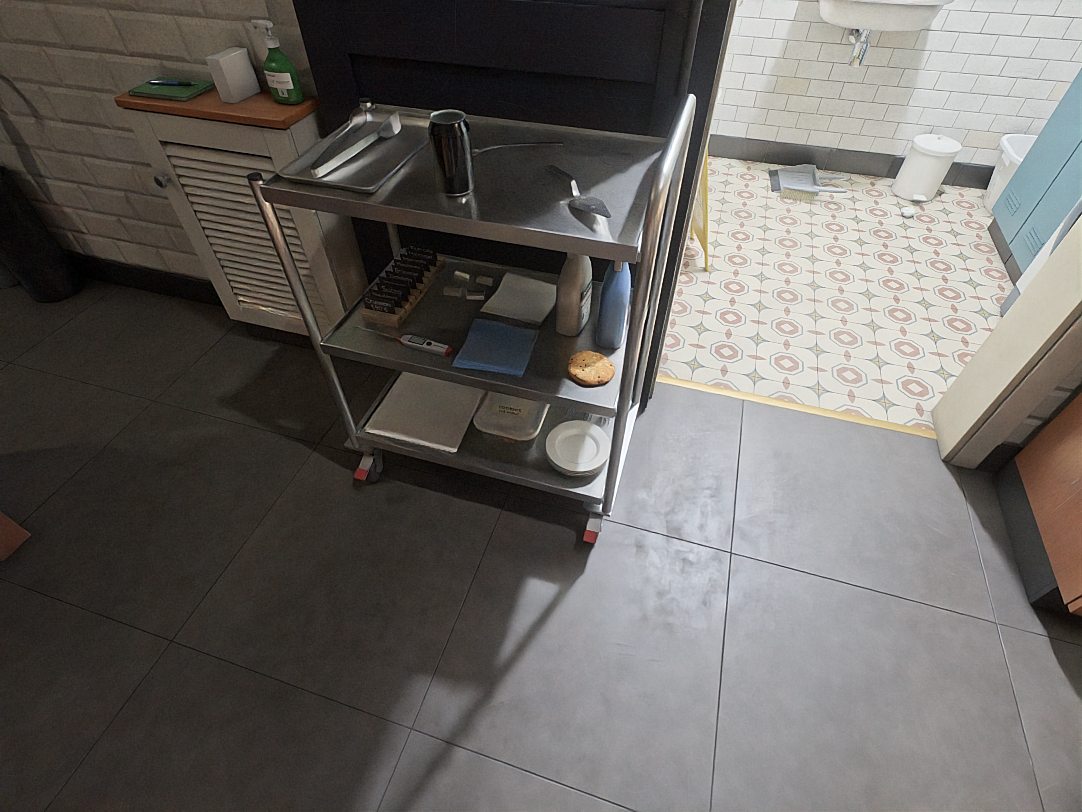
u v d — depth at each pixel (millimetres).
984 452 1540
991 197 2567
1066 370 1309
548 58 1122
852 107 2676
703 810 1053
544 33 1092
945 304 2118
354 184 957
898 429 1691
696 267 2290
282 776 1090
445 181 902
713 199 2685
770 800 1063
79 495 1536
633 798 1065
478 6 1094
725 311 2091
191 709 1172
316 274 1621
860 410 1747
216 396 1793
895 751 1118
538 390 1110
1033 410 1415
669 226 1173
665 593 1342
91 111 1643
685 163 1185
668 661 1235
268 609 1317
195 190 1537
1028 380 1354
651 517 1485
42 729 1147
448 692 1193
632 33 1048
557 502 1518
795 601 1328
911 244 2406
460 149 869
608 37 1065
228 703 1179
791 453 1632
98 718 1161
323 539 1442
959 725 1150
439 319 1264
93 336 1997
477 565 1392
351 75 1269
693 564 1393
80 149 1765
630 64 1086
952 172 2735
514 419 1367
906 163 2623
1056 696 1187
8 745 1128
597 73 1114
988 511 1497
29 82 1640
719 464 1604
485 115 1251
